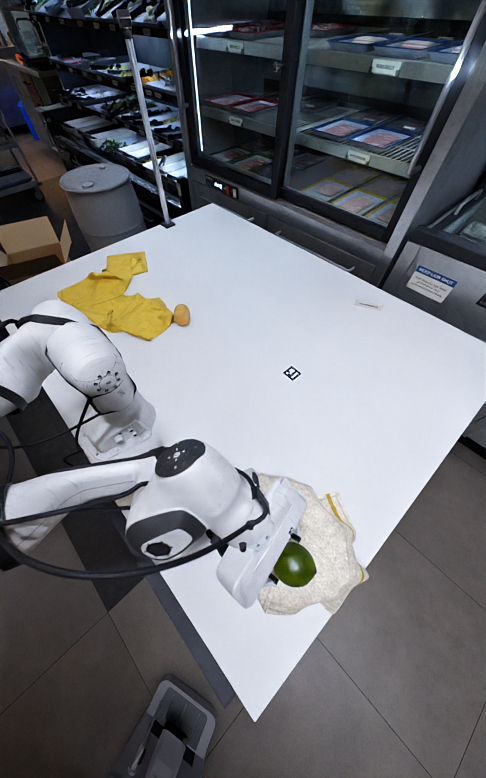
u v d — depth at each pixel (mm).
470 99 745
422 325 1012
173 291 1142
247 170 1512
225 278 1186
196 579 597
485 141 999
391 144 1117
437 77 836
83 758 913
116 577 241
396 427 788
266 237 1366
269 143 1815
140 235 1394
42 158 3977
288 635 544
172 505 330
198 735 893
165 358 943
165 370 914
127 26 898
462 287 1015
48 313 502
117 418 689
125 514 671
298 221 1360
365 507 672
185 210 1970
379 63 905
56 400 855
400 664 1025
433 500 1340
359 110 1414
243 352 953
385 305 1076
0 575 1197
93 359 453
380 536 637
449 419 800
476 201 1137
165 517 329
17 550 266
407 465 727
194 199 1851
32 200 3225
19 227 2026
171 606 574
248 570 390
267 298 1109
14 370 444
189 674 1019
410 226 1033
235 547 388
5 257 2009
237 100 1505
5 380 434
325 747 918
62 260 2238
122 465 439
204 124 1594
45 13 2142
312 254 1277
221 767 898
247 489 382
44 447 1521
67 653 1055
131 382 677
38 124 3730
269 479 640
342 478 711
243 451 755
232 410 827
